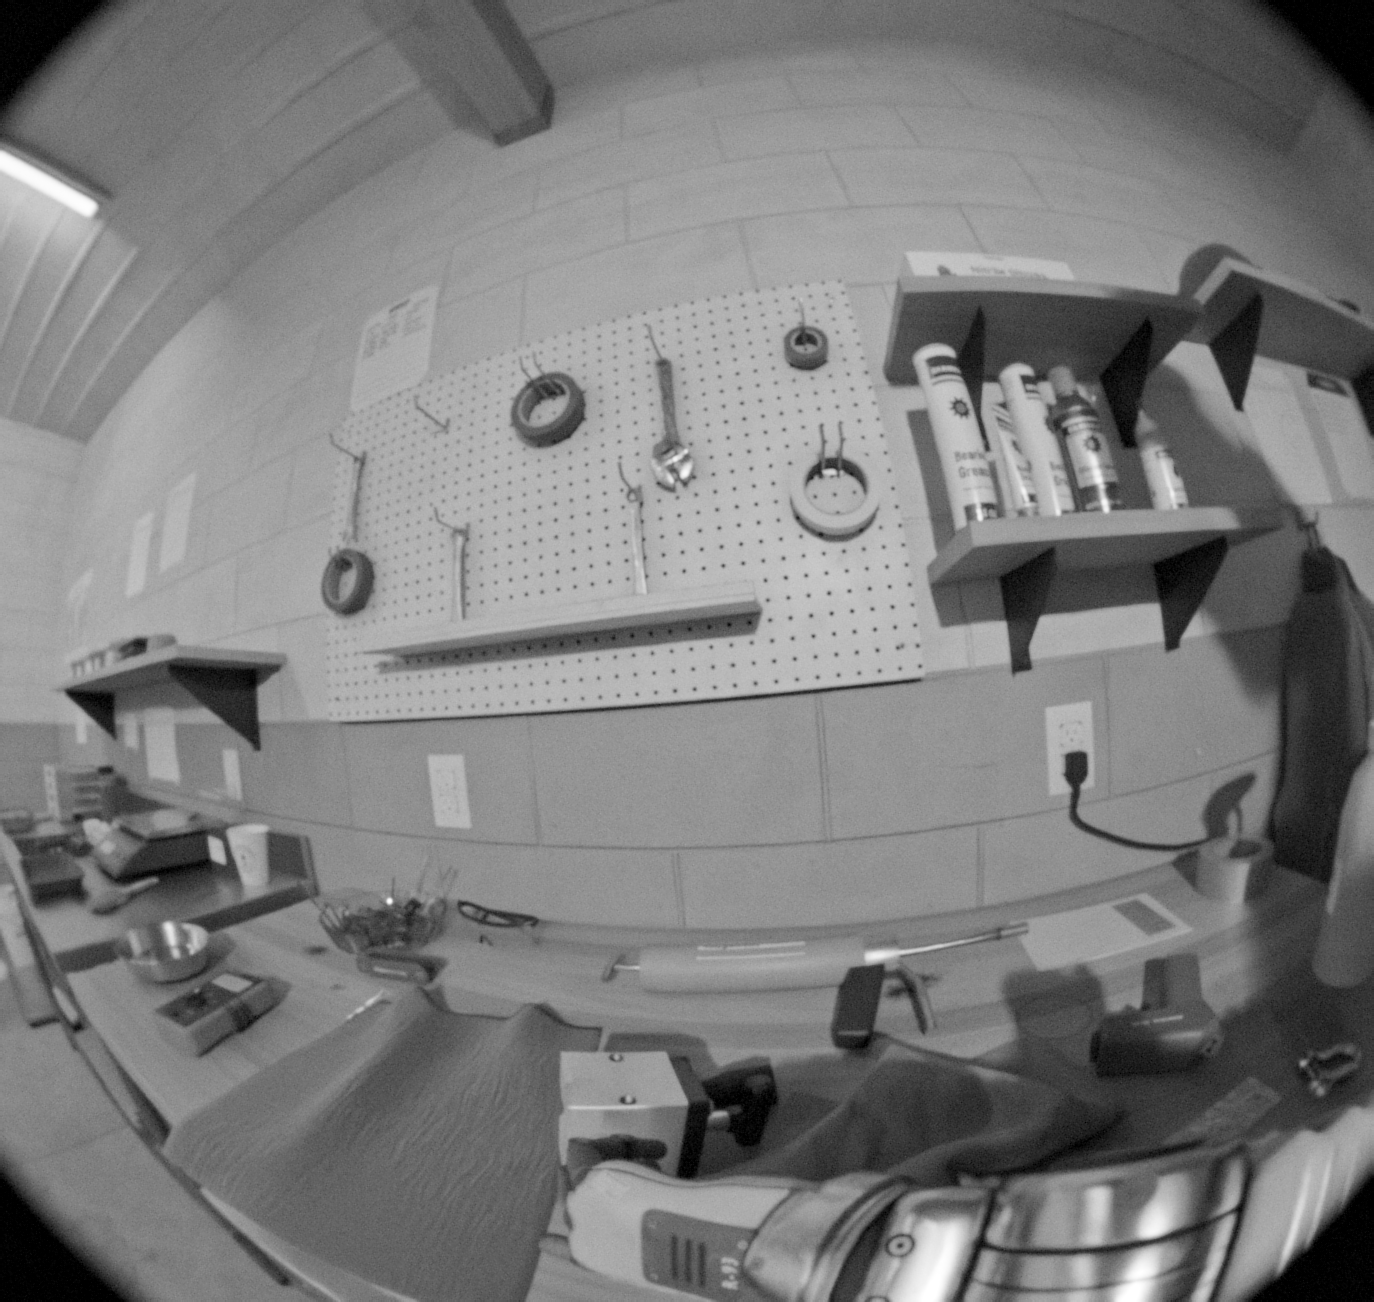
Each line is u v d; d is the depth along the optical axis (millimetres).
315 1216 128
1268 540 498
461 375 803
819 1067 338
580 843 714
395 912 655
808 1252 64
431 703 759
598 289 785
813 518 614
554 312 800
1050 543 437
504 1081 322
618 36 743
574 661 709
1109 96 552
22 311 568
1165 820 526
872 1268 54
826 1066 338
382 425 838
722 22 709
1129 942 374
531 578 734
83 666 1054
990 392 631
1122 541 431
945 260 492
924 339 558
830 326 665
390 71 678
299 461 928
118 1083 396
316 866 836
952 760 614
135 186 547
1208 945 299
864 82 710
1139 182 553
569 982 523
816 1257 62
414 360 865
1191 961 262
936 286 461
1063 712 579
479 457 774
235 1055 268
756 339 688
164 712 1027
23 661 1268
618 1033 418
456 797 762
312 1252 95
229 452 1023
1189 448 546
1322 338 347
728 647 664
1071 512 511
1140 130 537
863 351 652
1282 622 485
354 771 820
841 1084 310
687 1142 219
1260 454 503
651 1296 122
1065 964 387
